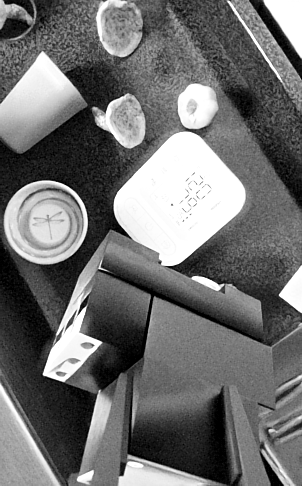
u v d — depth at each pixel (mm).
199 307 169
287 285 470
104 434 124
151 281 164
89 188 483
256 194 478
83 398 471
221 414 144
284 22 414
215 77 486
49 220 473
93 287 150
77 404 471
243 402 152
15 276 479
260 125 482
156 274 168
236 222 477
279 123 462
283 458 462
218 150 482
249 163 480
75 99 441
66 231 472
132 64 489
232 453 126
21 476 303
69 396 431
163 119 485
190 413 139
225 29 454
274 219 477
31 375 376
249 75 464
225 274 475
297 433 453
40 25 494
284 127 457
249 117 483
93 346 146
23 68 492
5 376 323
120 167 483
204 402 144
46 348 474
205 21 490
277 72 409
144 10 492
